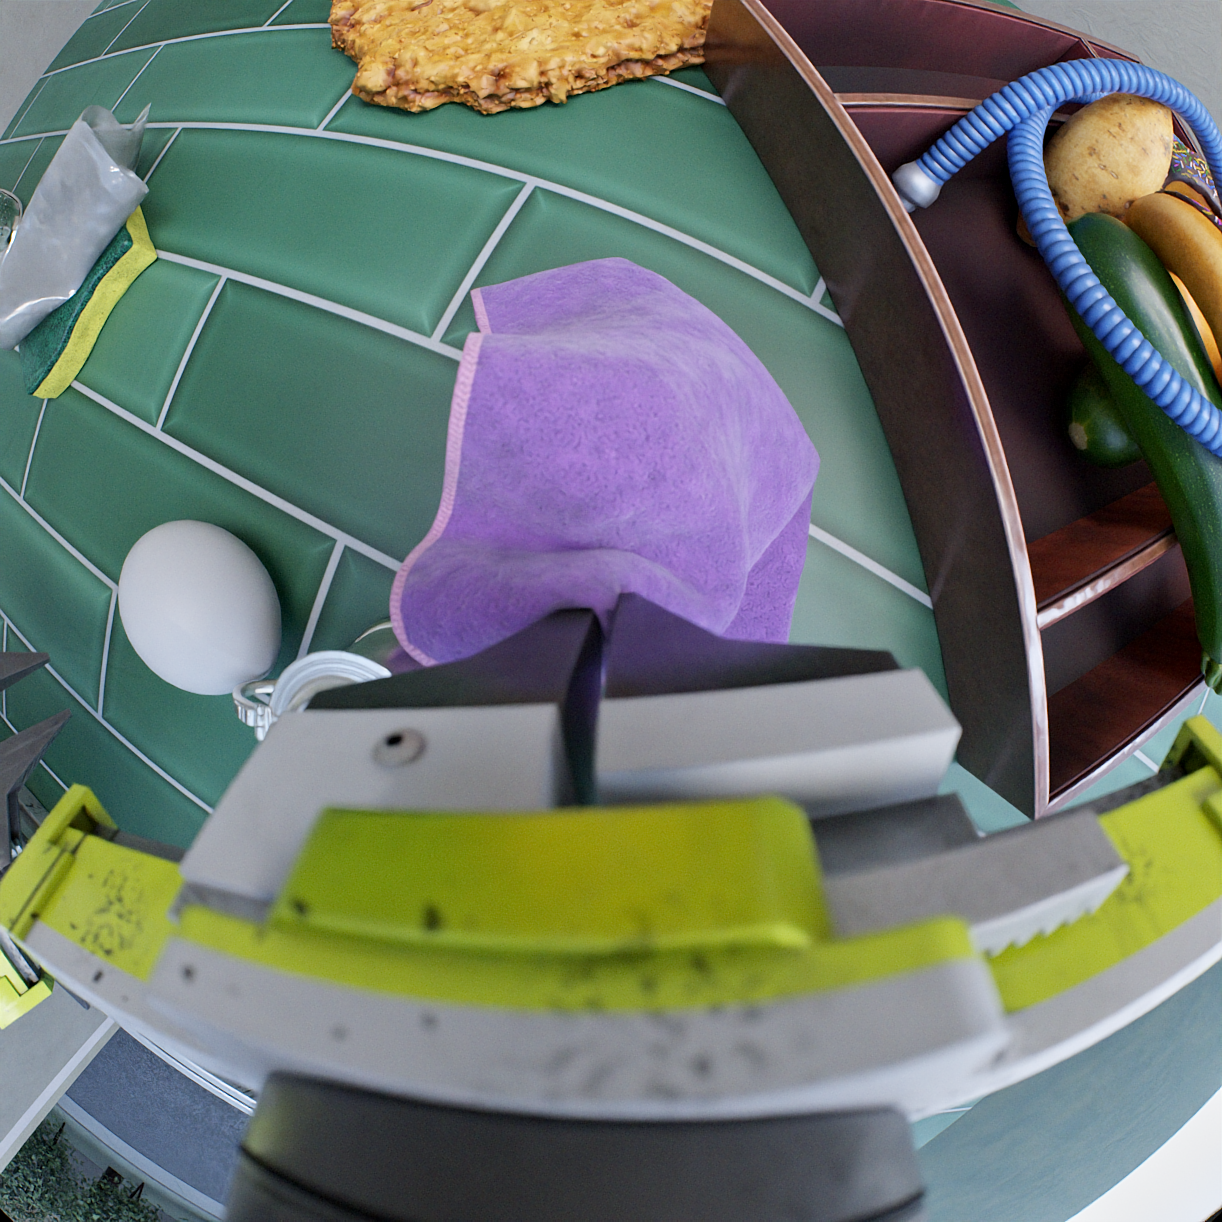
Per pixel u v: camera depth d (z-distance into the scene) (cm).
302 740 5.8
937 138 14.0
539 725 5.8
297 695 14.6
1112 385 13.3
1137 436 13.4
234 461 19.8
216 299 18.7
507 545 13.6
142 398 19.3
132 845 5.8
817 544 20.4
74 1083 171.7
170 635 14.6
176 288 18.5
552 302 17.1
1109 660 20.6
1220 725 22.1
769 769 5.0
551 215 18.5
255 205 18.0
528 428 11.6
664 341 13.5
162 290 18.4
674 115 17.7
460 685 7.0
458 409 11.3
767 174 18.2
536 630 9.5
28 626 20.9
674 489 12.5
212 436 19.6
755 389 15.9
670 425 12.1
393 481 20.0
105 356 18.8
